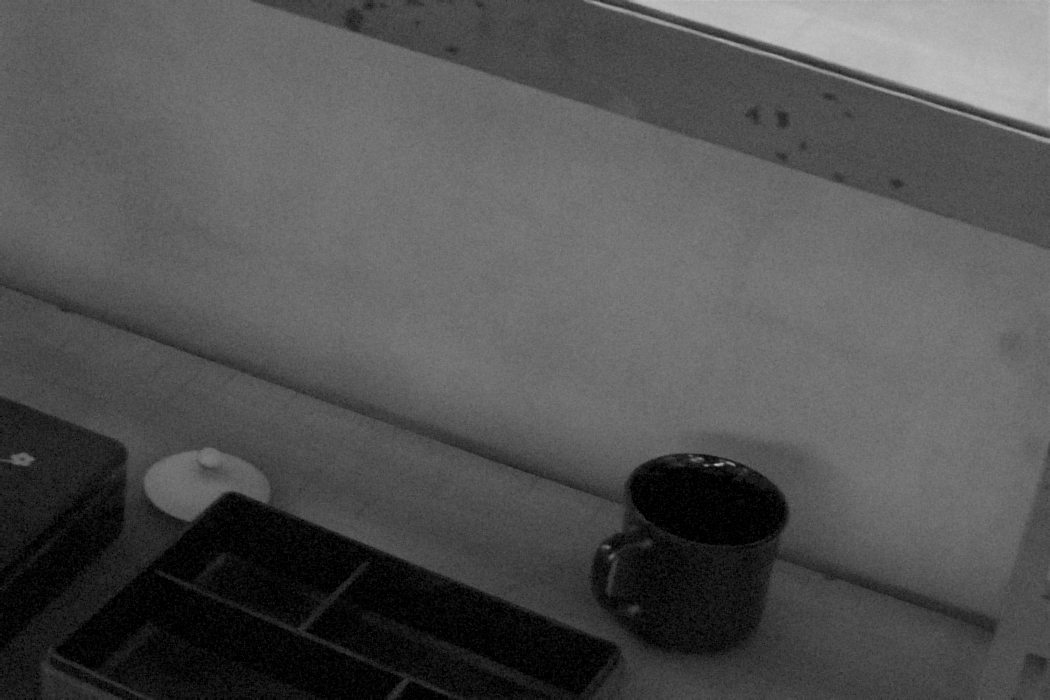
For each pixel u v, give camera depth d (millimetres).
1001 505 1569
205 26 1597
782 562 1594
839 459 1590
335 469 1590
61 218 1693
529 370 1630
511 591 1519
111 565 1467
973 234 1500
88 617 1342
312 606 1460
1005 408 1541
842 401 1572
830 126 956
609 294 1590
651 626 1486
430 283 1625
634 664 1483
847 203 1516
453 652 1448
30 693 1359
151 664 1389
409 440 1632
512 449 1659
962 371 1539
